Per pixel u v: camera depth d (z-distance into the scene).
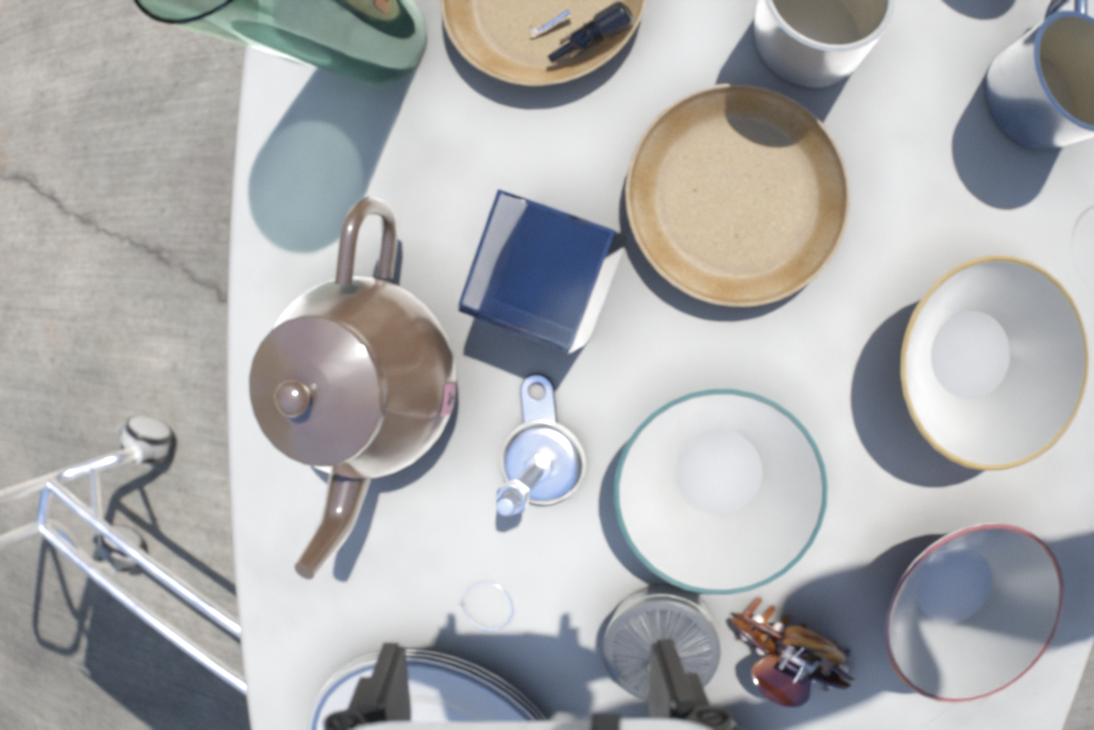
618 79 0.486
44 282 1.496
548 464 0.506
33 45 1.420
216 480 1.464
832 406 0.491
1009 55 0.386
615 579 0.541
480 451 0.546
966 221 0.453
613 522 0.534
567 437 0.515
